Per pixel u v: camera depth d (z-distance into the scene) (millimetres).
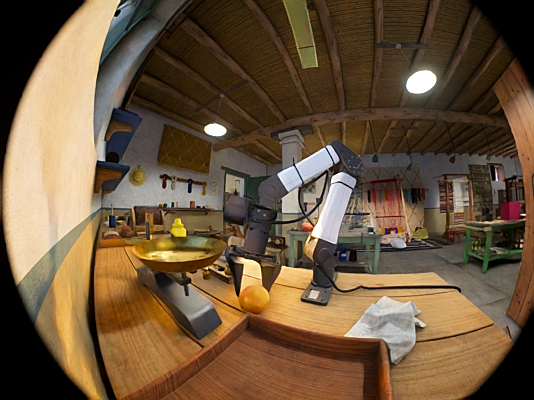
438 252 1863
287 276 449
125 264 336
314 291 328
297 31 124
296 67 1472
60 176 64
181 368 75
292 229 1735
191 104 1906
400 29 592
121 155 951
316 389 79
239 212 327
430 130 2140
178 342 136
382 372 70
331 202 375
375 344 117
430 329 114
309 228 1652
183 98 1728
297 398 69
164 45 818
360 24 718
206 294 304
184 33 768
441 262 1448
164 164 2273
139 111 1685
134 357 71
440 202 3079
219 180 3724
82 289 104
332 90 1859
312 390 78
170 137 2334
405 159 3743
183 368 77
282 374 106
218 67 1384
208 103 1934
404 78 1237
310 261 1940
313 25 843
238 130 3051
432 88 1163
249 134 2949
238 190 6668
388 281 331
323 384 85
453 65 575
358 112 1986
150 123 1939
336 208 372
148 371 62
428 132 2245
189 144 2771
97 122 282
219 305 268
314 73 1554
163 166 2305
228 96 2004
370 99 1895
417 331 125
